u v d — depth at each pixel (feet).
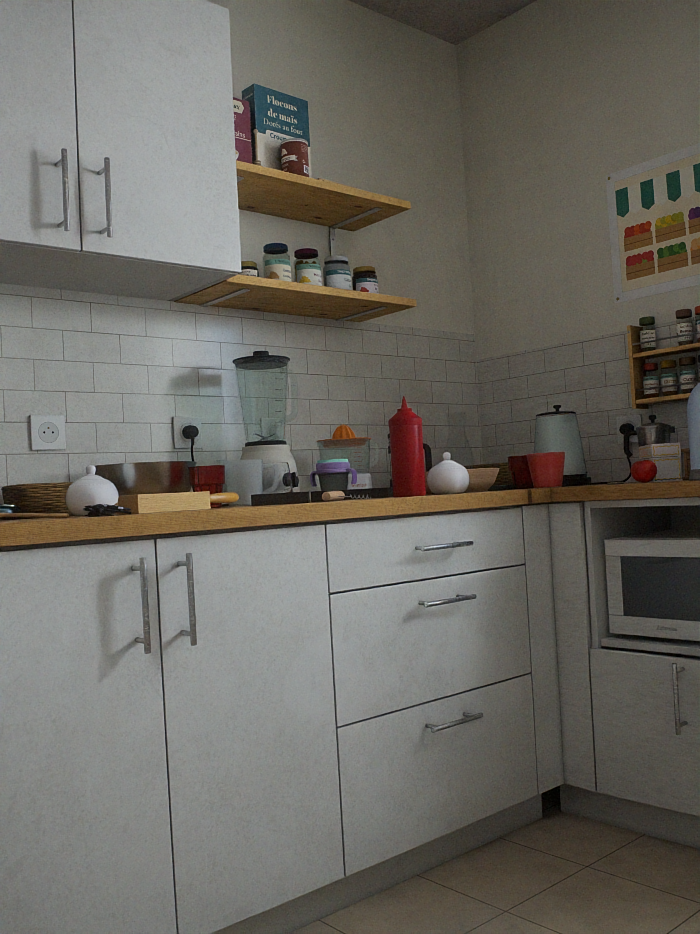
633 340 8.389
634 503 7.140
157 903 5.111
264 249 7.797
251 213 8.247
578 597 7.507
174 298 7.512
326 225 8.795
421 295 9.670
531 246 9.552
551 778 7.554
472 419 10.054
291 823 5.764
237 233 6.785
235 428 7.963
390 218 9.429
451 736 6.782
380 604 6.382
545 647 7.595
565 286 9.230
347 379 8.864
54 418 6.840
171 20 6.501
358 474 7.852
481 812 6.956
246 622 5.629
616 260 8.748
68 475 6.921
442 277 9.908
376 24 9.464
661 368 8.263
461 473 7.194
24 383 6.732
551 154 9.313
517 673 7.333
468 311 10.161
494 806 7.060
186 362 7.672
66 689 4.838
